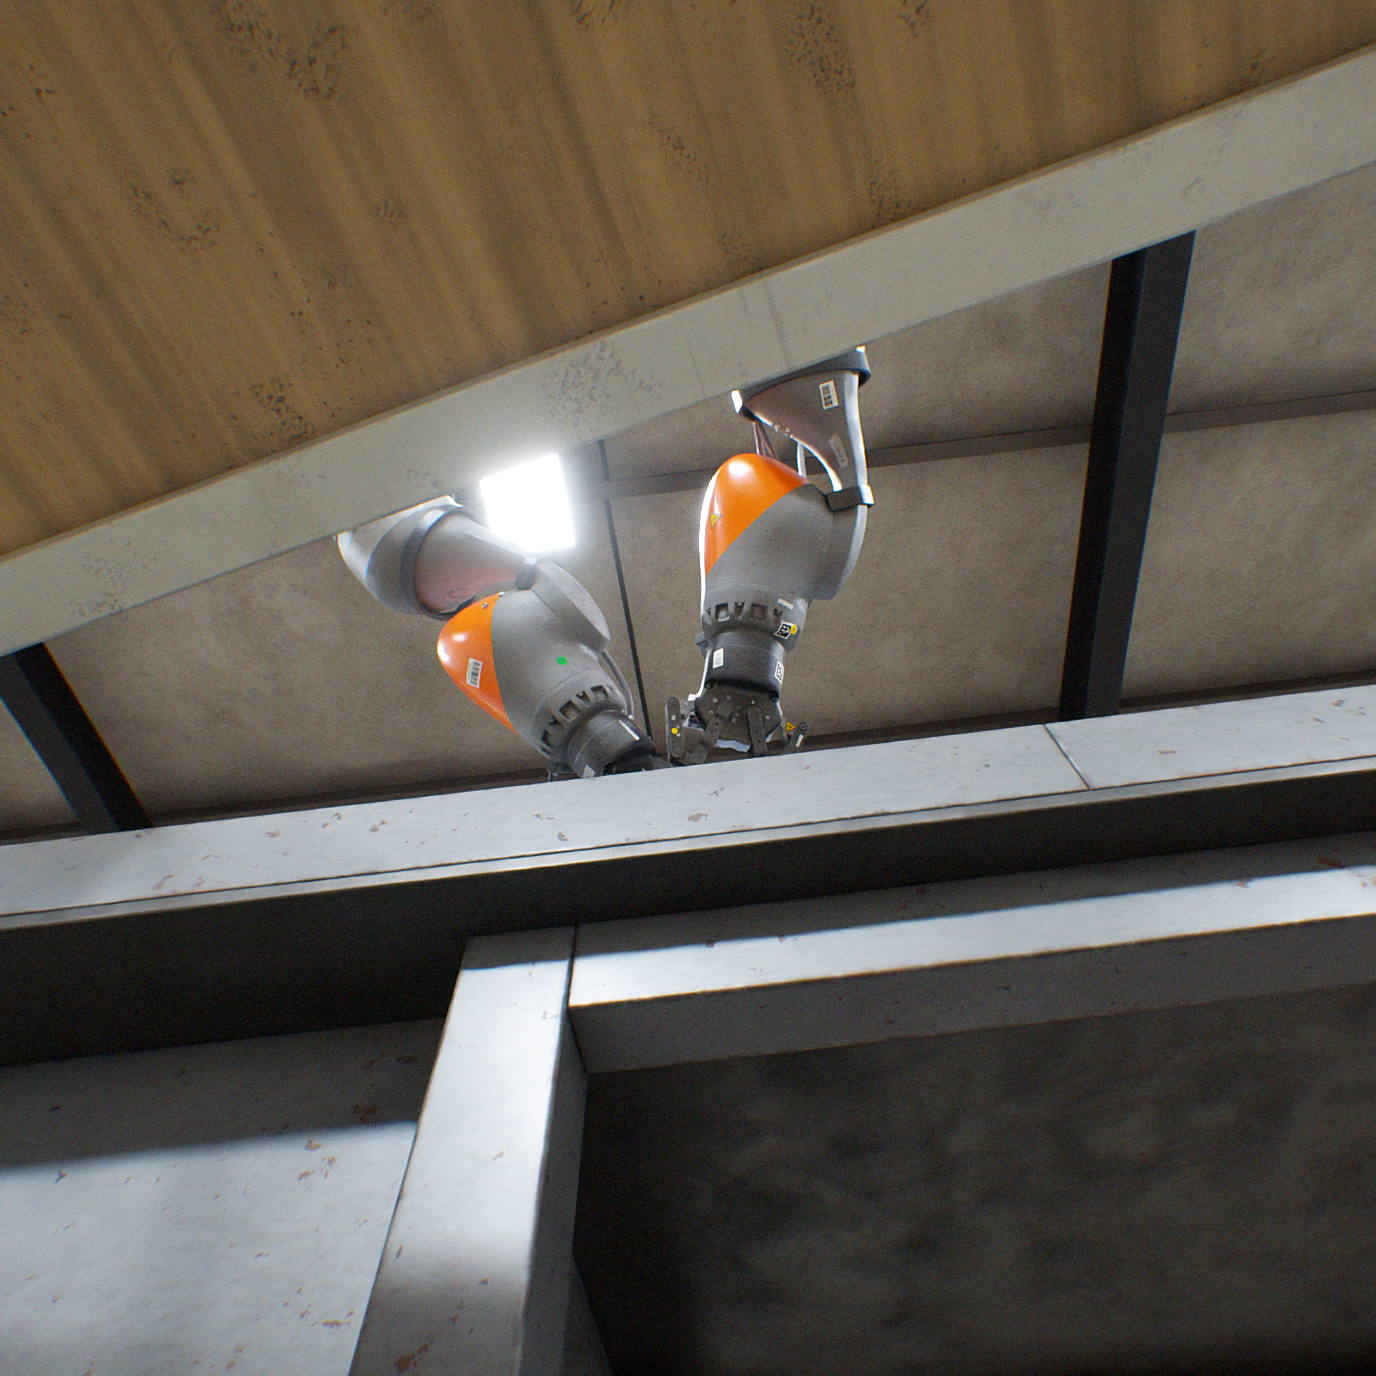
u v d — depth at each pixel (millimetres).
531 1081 396
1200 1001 451
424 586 942
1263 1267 682
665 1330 686
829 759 525
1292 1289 699
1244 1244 666
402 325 326
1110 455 3556
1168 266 2976
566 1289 368
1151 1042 553
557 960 461
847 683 4337
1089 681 3873
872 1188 612
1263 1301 705
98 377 329
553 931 480
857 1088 561
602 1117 563
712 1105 562
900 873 479
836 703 4406
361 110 294
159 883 489
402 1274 327
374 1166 434
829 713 4444
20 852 532
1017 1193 622
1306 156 284
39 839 4377
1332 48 299
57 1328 383
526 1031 422
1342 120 280
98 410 335
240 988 497
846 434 875
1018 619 4174
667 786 519
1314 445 3790
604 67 292
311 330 325
